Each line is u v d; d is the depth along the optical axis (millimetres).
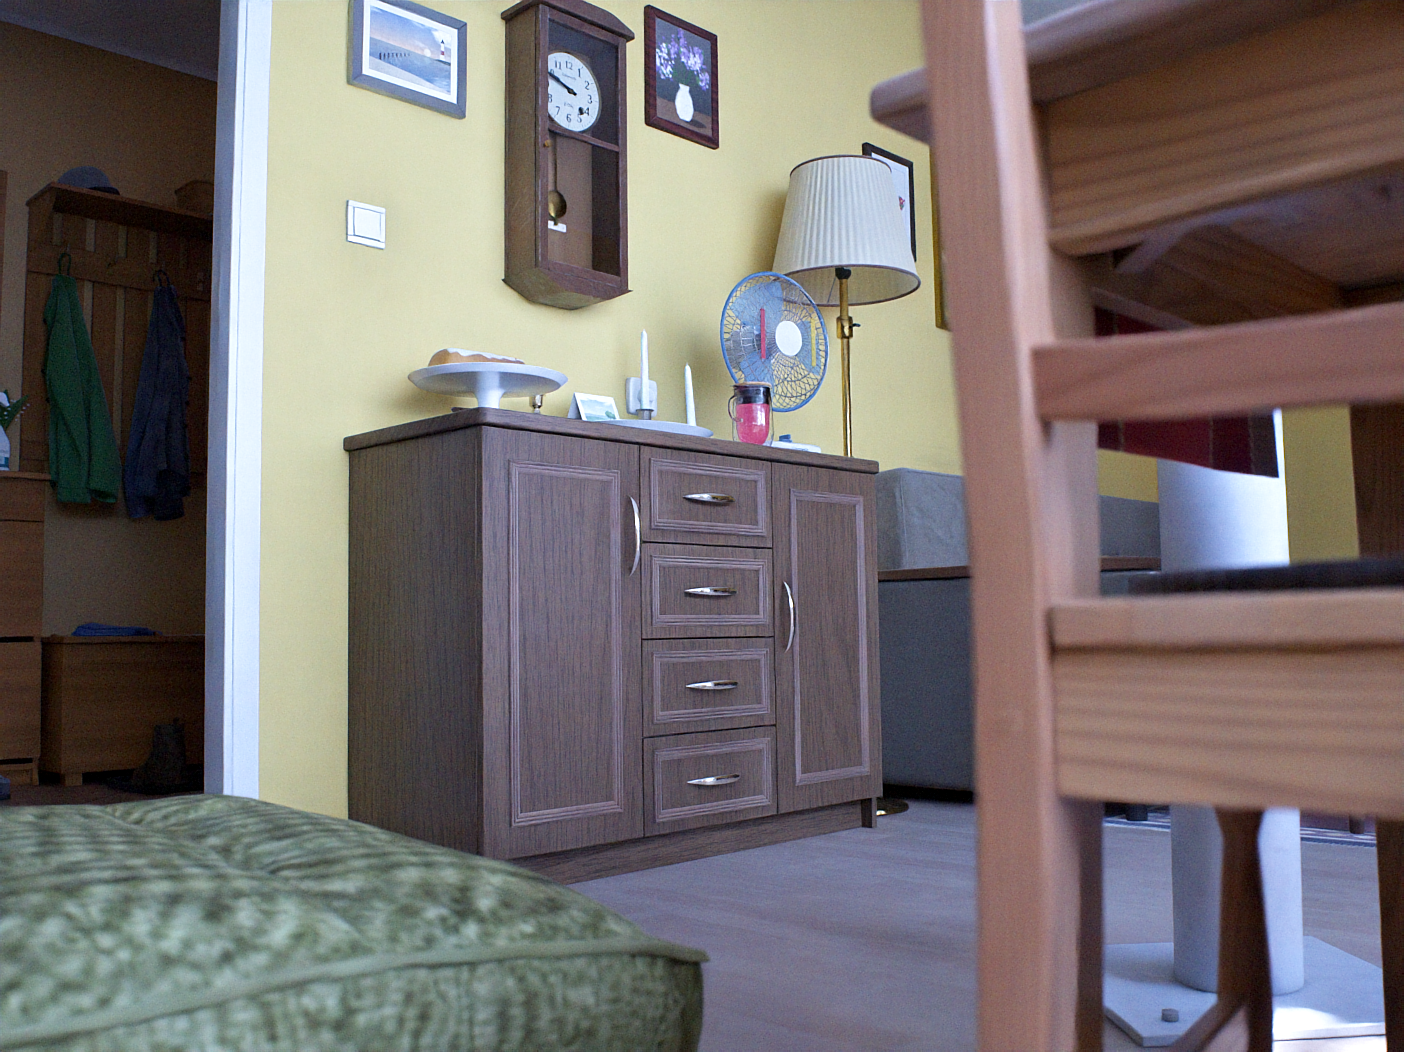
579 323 2855
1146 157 640
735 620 2523
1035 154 678
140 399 4192
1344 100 570
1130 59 629
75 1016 663
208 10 4128
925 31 502
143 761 3923
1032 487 489
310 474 2359
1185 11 581
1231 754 445
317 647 2347
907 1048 1338
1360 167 560
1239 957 757
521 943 858
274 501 2304
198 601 4451
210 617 2288
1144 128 641
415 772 2212
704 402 3128
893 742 3262
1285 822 1463
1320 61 578
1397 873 1088
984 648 501
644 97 3047
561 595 2218
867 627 2834
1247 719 443
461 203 2644
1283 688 435
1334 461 4448
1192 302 851
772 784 2577
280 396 2325
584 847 2280
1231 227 902
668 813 2362
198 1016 703
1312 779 428
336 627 2377
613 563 2305
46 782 3873
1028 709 488
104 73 4315
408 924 830
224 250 2284
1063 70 642
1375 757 415
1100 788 475
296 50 2388
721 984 1598
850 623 2791
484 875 937
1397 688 412
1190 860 1494
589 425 2273
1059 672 488
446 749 2150
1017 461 491
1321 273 1022
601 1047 876
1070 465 676
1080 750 481
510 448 2160
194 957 732
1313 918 1866
